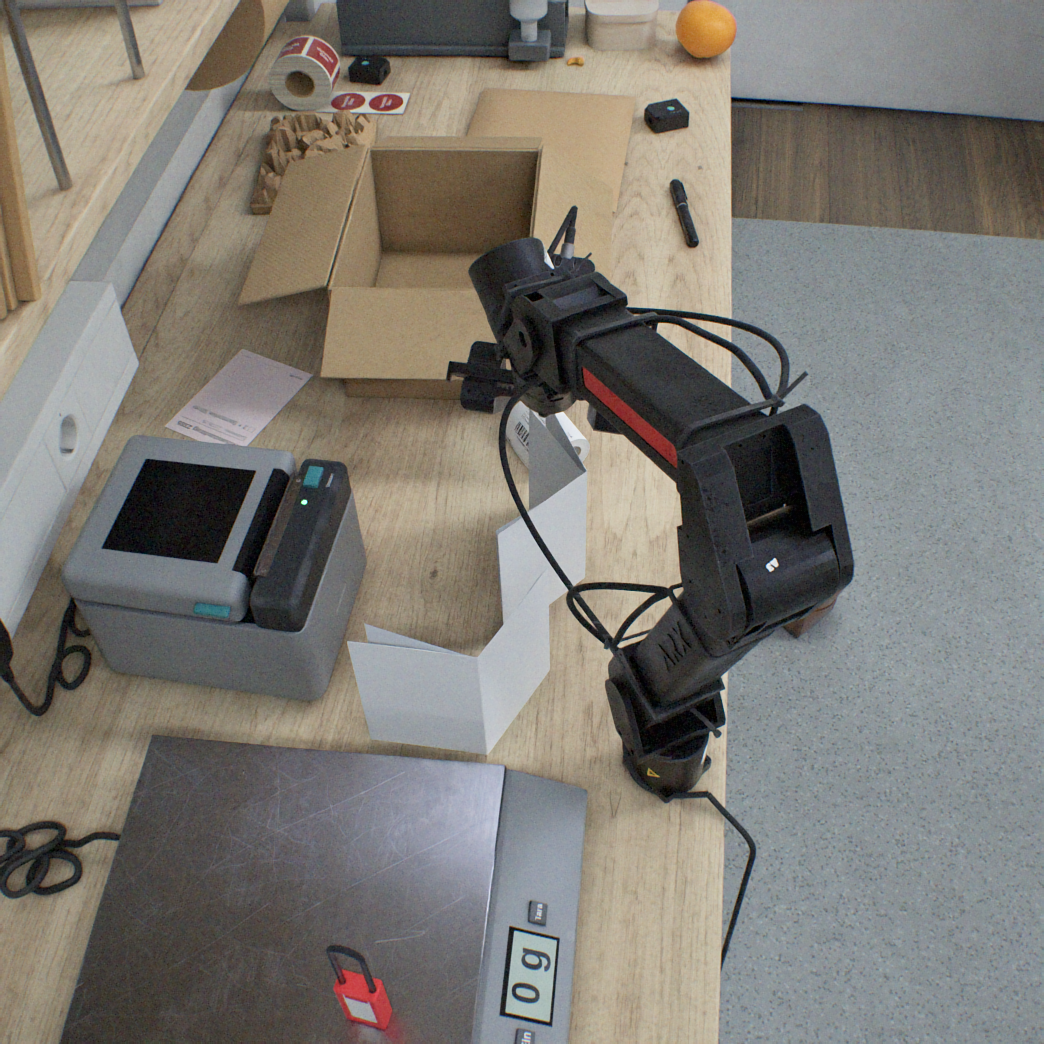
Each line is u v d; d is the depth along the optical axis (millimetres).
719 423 693
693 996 892
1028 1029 1712
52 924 936
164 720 1061
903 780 1995
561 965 883
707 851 970
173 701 1074
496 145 1384
